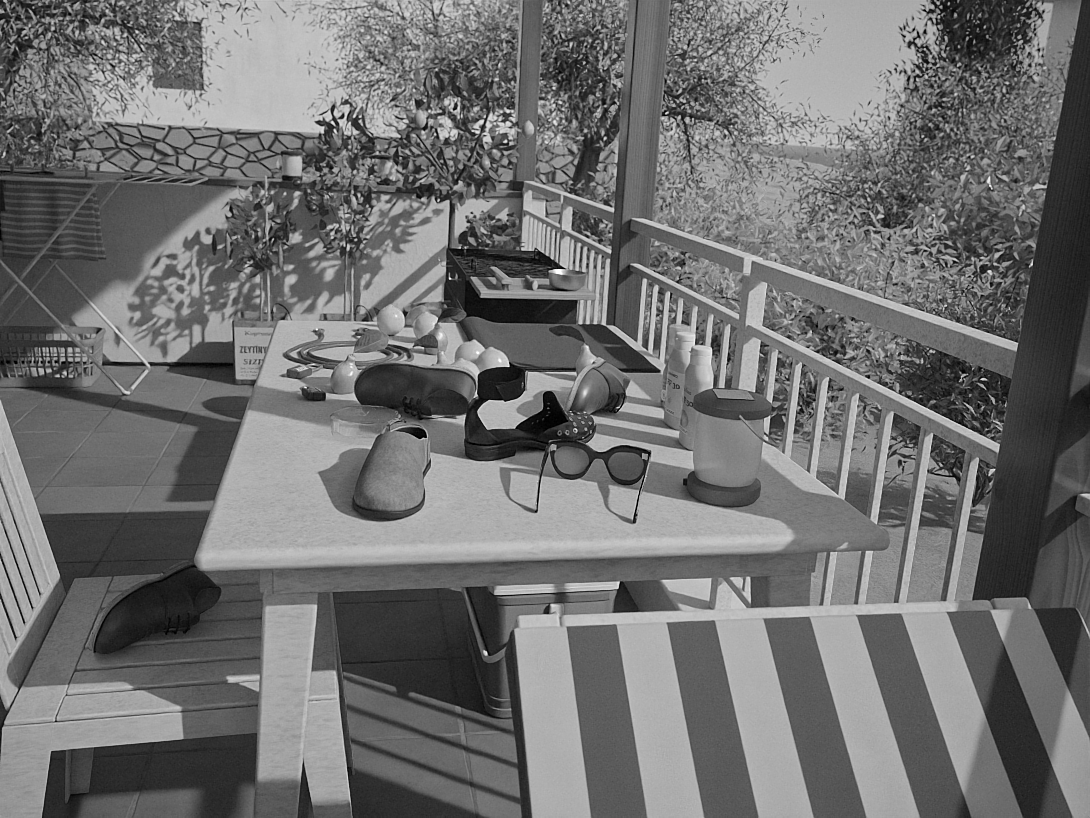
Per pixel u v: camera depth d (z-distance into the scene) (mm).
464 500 1300
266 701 1233
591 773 789
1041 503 1150
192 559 2760
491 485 1360
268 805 1265
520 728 804
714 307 2301
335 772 1368
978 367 3094
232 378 4683
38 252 4079
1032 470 1165
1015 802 828
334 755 1364
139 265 4709
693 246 2420
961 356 1349
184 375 4691
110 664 1396
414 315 2374
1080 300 1089
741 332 2121
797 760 821
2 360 4700
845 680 870
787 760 820
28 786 1275
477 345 1941
